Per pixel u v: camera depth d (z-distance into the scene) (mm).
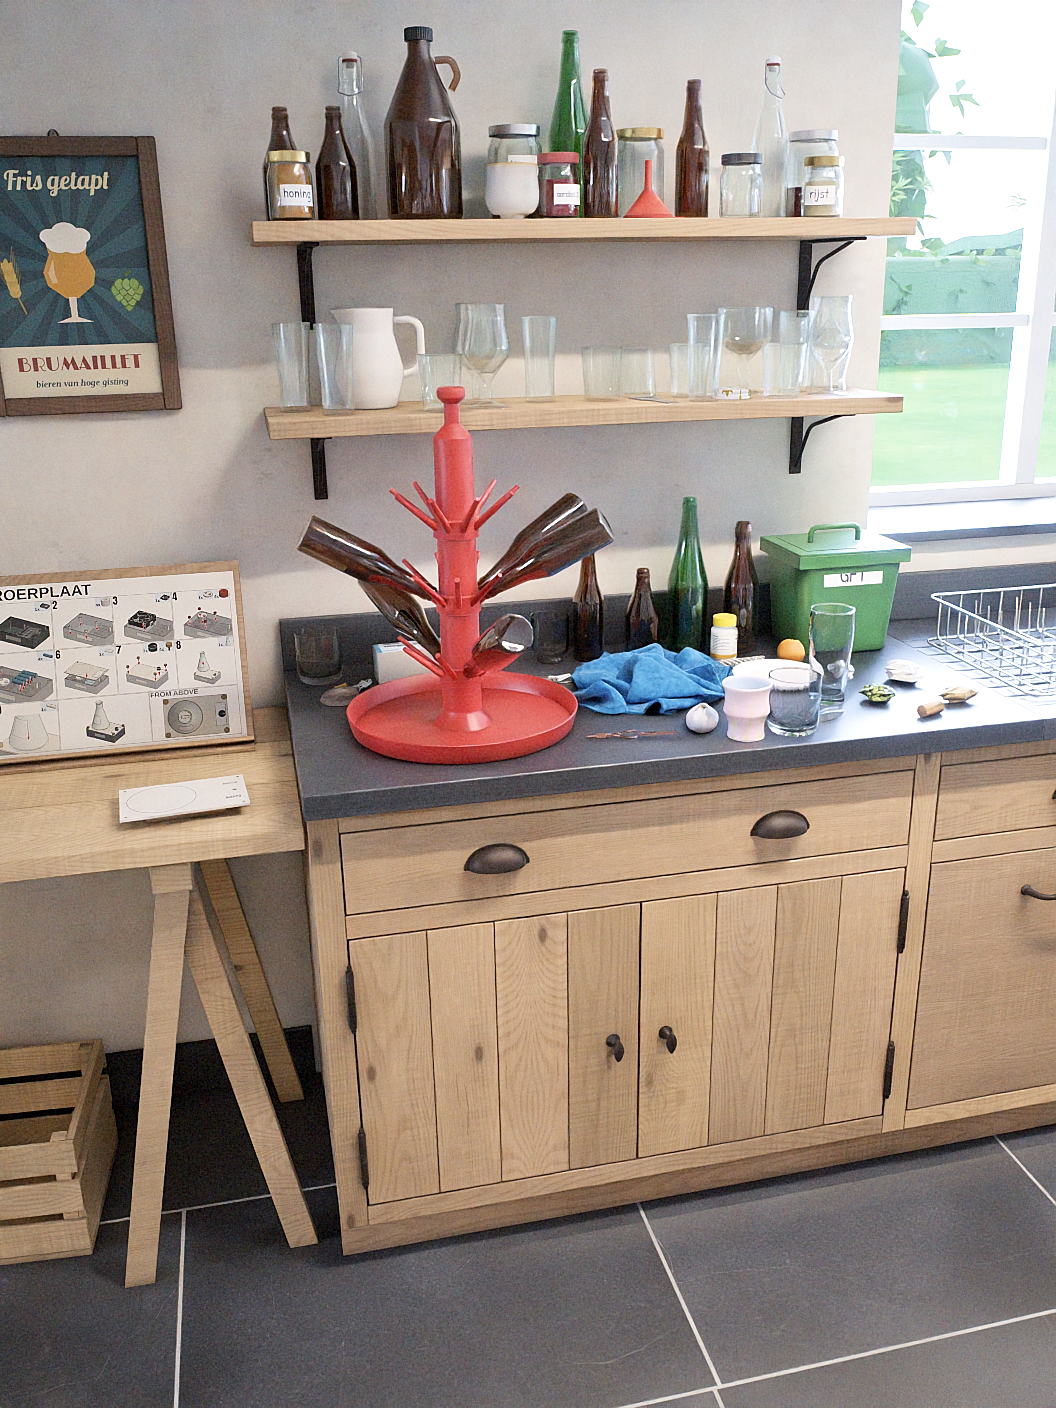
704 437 2393
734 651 2335
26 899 2372
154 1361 1927
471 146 2130
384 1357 1930
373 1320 2000
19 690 2082
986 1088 2292
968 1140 2391
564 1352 1934
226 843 1804
